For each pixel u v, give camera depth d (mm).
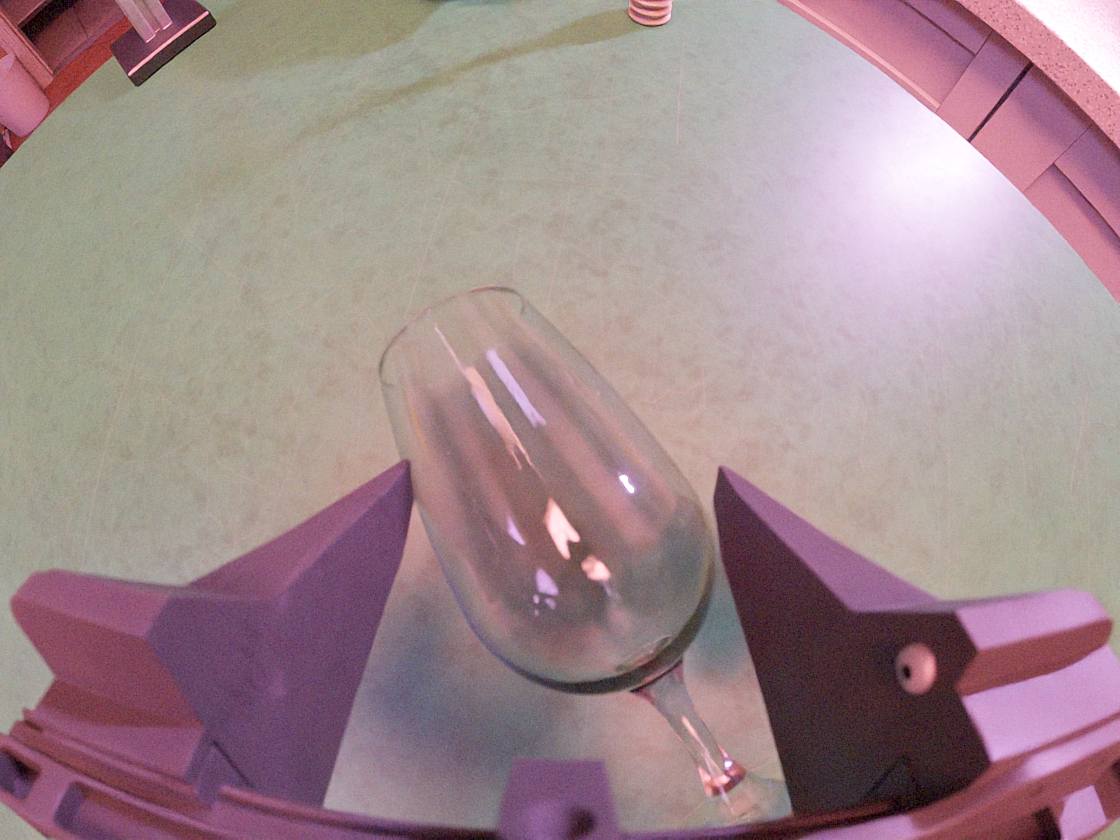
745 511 106
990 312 186
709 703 152
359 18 230
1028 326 184
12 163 220
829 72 218
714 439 173
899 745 56
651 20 220
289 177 202
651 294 186
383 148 205
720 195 197
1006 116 360
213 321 186
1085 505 164
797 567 86
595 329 183
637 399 177
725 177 199
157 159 210
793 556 87
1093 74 249
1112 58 253
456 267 190
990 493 167
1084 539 161
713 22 225
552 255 190
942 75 391
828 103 212
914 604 69
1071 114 303
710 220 194
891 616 61
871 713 63
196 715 51
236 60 226
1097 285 191
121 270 194
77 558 162
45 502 167
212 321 186
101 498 168
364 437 174
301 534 88
